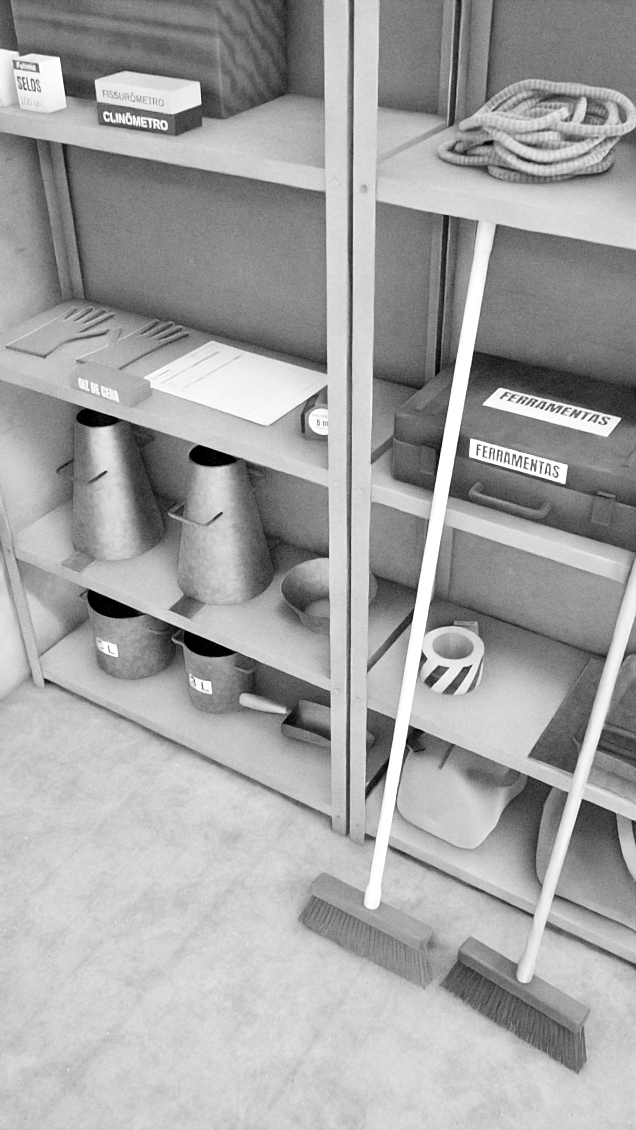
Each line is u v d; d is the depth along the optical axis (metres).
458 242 1.778
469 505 1.663
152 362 2.080
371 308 1.536
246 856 2.229
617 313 1.706
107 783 2.395
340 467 1.728
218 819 2.309
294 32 1.757
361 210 1.462
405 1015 1.941
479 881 2.100
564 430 1.604
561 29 1.531
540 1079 1.843
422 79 1.680
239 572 2.186
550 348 1.802
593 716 1.618
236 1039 1.908
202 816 2.316
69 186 2.203
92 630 2.548
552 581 2.055
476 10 1.569
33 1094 1.834
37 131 1.712
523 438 1.587
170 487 2.524
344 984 1.992
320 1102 1.816
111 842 2.263
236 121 1.666
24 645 2.623
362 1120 1.791
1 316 2.232
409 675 1.771
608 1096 1.818
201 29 1.610
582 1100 1.813
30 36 1.784
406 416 1.647
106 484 2.260
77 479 2.218
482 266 1.486
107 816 2.320
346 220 1.483
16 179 2.153
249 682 2.461
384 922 1.962
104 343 2.152
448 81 1.646
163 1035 1.916
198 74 1.653
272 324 2.101
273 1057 1.881
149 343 2.134
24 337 2.165
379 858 1.936
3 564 2.471
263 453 1.812
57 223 2.239
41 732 2.525
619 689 1.967
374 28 1.320
